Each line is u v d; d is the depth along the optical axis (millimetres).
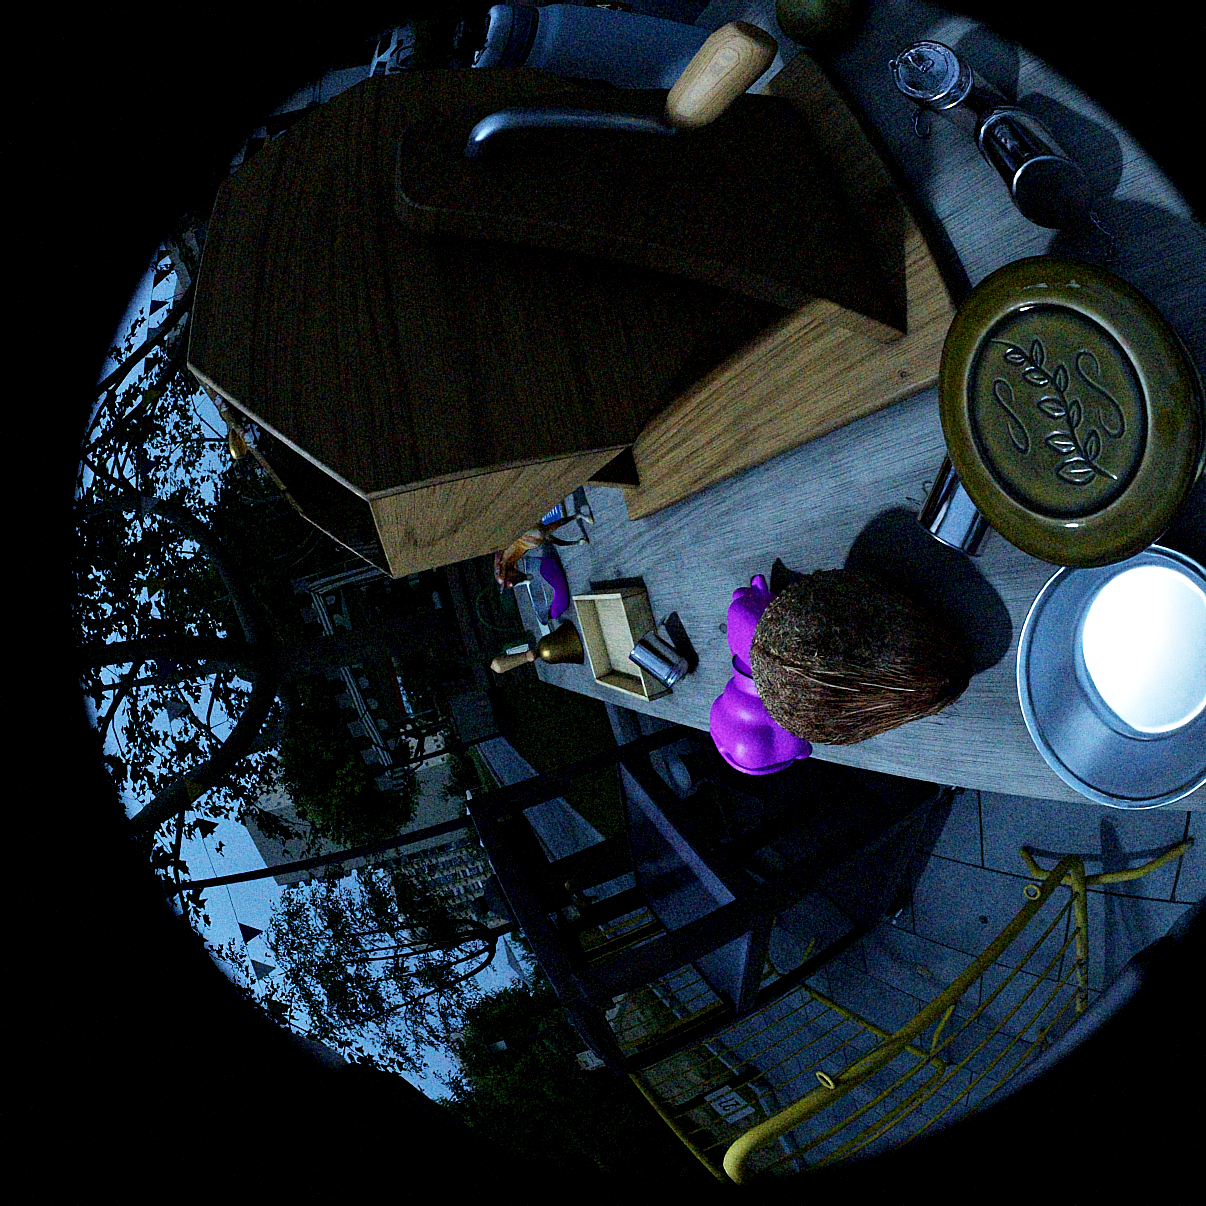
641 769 1244
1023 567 271
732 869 972
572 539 904
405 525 252
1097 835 877
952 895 1302
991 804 1156
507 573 755
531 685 5060
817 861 973
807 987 1900
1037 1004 991
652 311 243
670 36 278
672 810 1124
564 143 191
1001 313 166
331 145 169
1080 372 148
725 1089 1378
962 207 231
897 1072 1634
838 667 291
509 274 212
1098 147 145
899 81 173
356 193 178
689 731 1365
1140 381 127
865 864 1330
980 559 296
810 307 255
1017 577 275
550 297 220
